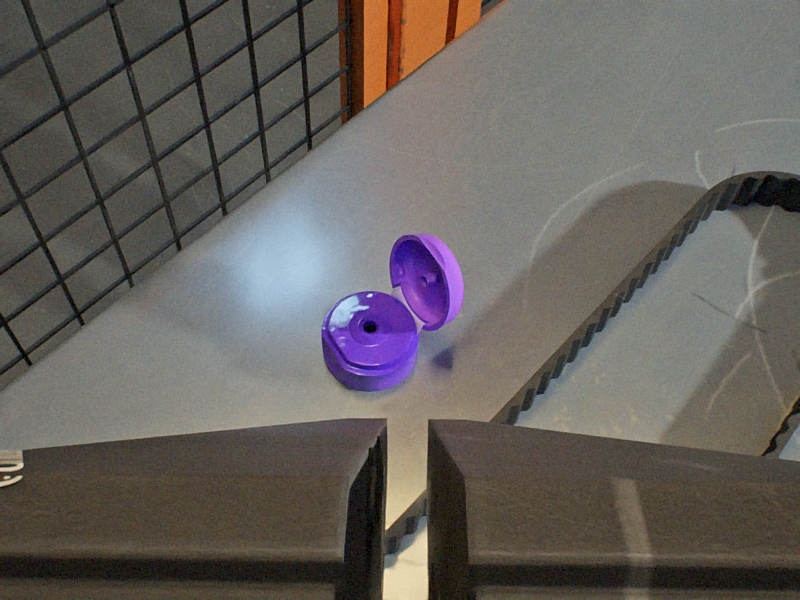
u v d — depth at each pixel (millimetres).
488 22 501
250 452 64
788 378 405
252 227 434
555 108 474
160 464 53
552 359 383
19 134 619
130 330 407
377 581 98
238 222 435
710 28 504
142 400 391
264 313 413
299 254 428
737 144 466
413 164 454
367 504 69
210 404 391
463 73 484
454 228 437
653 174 456
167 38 665
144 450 64
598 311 395
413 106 472
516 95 477
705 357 409
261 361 401
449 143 461
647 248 435
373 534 71
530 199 446
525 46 494
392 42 852
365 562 69
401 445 385
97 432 384
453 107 472
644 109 475
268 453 63
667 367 406
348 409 392
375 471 72
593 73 486
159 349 403
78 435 383
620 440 85
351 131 463
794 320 419
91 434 383
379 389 395
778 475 52
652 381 402
